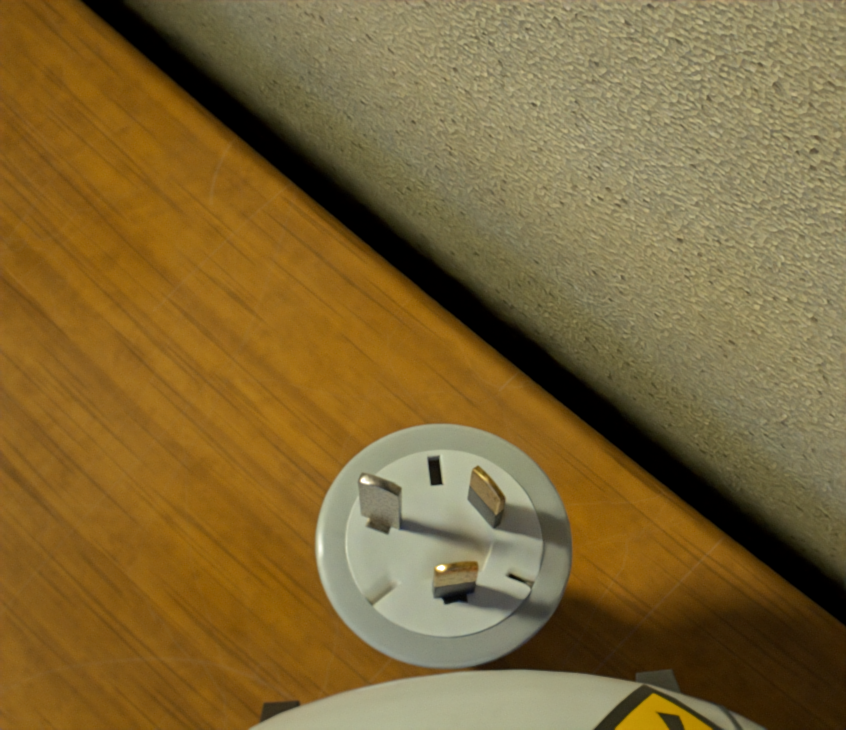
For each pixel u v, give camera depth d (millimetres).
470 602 239
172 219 318
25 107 324
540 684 140
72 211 316
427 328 316
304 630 286
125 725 272
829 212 239
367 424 306
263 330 311
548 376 369
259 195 323
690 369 313
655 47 238
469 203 327
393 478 246
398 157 334
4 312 304
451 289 370
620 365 335
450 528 244
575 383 361
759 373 294
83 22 335
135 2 377
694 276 283
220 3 340
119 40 335
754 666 295
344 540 241
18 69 328
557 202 299
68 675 275
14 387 298
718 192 256
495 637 238
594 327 330
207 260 316
